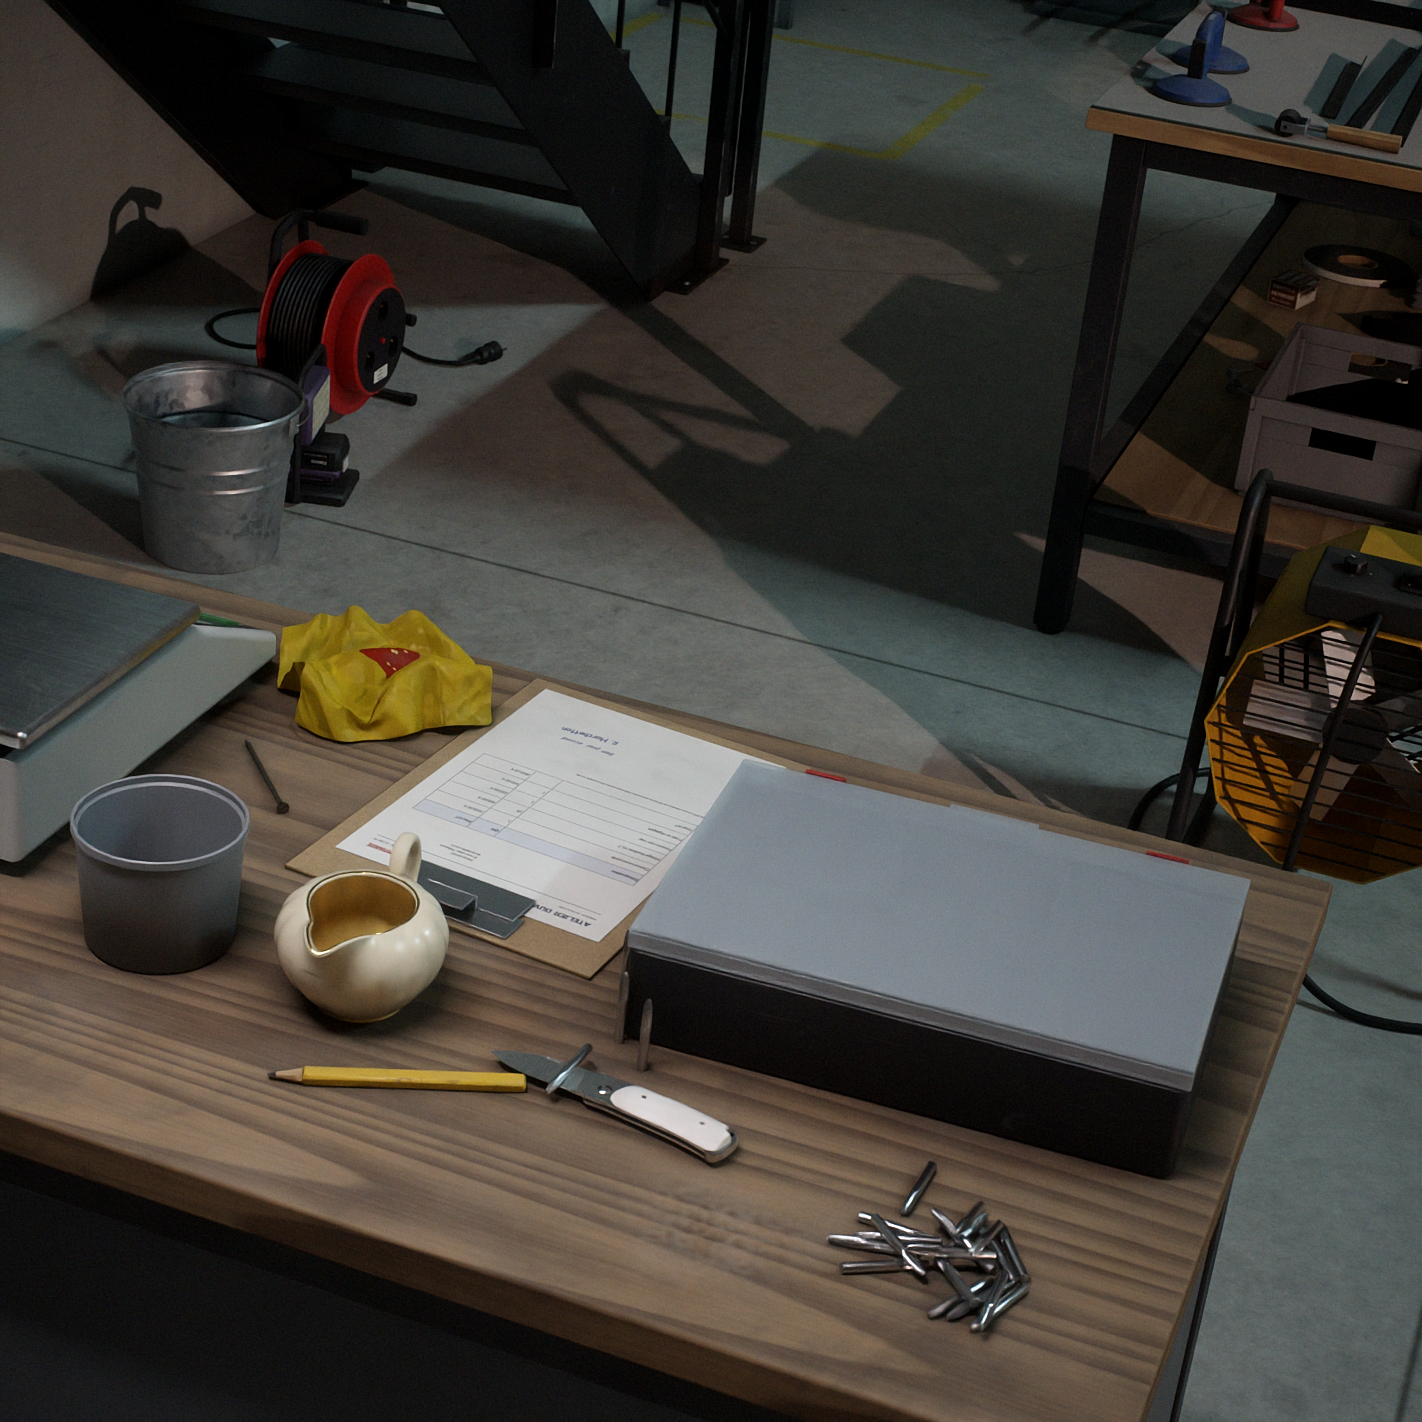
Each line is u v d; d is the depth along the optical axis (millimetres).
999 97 7193
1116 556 4655
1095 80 7439
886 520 4699
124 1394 1658
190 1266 1592
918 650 4268
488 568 4385
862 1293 1483
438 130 5834
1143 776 3974
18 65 4858
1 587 1881
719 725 2039
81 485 4521
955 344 5503
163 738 1896
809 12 7814
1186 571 4627
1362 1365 2876
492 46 4518
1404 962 3590
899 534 4652
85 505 4454
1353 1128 3250
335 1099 1592
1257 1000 1776
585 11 4855
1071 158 6753
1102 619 4430
